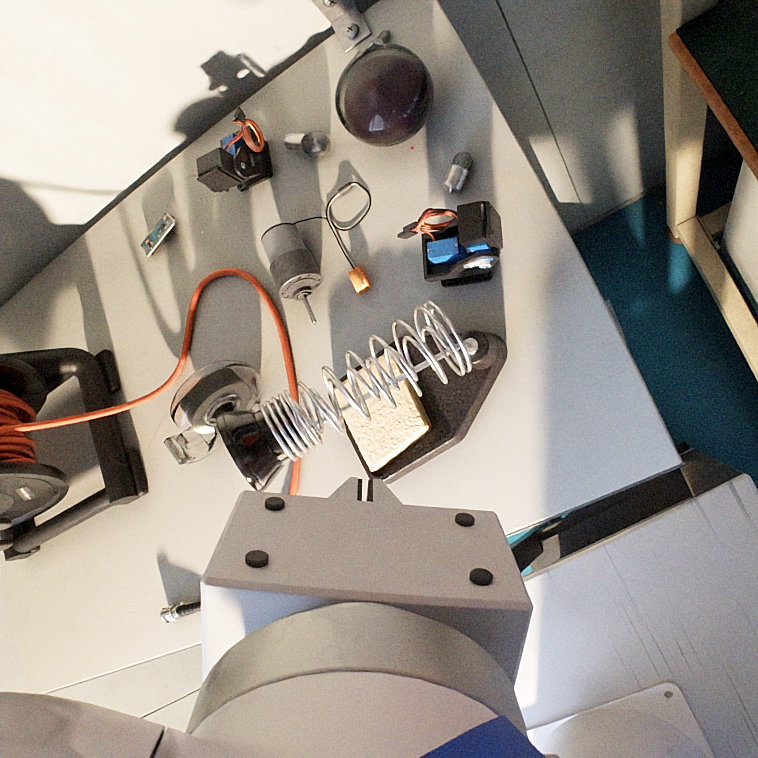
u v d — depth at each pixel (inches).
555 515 16.17
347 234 19.61
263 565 5.98
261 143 20.52
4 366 19.16
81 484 24.30
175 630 21.58
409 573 6.14
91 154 22.11
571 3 23.69
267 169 21.08
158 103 21.13
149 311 23.25
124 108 20.72
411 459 17.39
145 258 23.59
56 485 20.85
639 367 45.21
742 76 18.91
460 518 7.24
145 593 22.34
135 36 18.19
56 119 19.93
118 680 34.05
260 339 20.79
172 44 19.02
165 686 36.62
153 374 22.89
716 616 14.12
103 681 33.20
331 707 3.90
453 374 17.04
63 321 25.58
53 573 24.78
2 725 2.92
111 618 23.07
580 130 33.59
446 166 18.28
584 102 31.01
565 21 24.62
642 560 15.00
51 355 22.26
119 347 23.84
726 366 42.50
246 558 5.98
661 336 44.66
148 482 22.62
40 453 25.65
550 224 16.78
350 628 4.69
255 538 6.49
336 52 20.40
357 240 19.43
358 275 18.89
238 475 20.78
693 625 14.33
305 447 13.60
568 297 16.43
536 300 16.81
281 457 13.58
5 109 18.69
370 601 5.73
